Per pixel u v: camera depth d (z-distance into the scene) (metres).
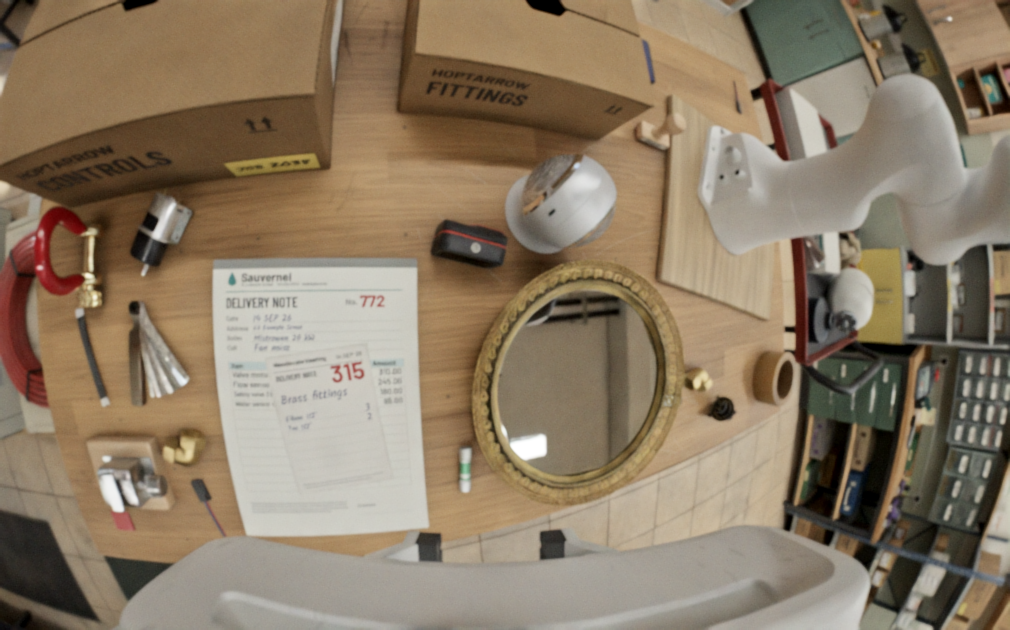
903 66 1.048
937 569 0.814
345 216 0.350
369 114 0.355
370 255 0.360
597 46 0.323
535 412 0.382
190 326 0.293
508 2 0.288
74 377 0.231
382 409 0.358
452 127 0.388
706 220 0.513
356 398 0.348
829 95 1.564
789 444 2.087
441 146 0.384
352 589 0.079
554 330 0.388
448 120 0.386
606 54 0.327
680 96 0.521
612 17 0.333
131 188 0.246
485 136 0.402
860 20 1.219
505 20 0.287
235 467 0.301
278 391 0.320
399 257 0.371
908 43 1.092
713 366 0.539
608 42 0.329
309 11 0.191
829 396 1.837
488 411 0.354
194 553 0.075
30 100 0.101
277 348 0.321
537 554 1.353
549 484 0.377
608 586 0.082
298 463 0.325
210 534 0.289
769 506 2.045
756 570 0.072
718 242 0.523
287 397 0.323
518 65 0.292
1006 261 0.744
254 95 0.184
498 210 0.408
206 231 0.298
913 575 1.148
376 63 0.354
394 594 0.079
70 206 0.220
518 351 0.374
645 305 0.419
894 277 1.494
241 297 0.308
